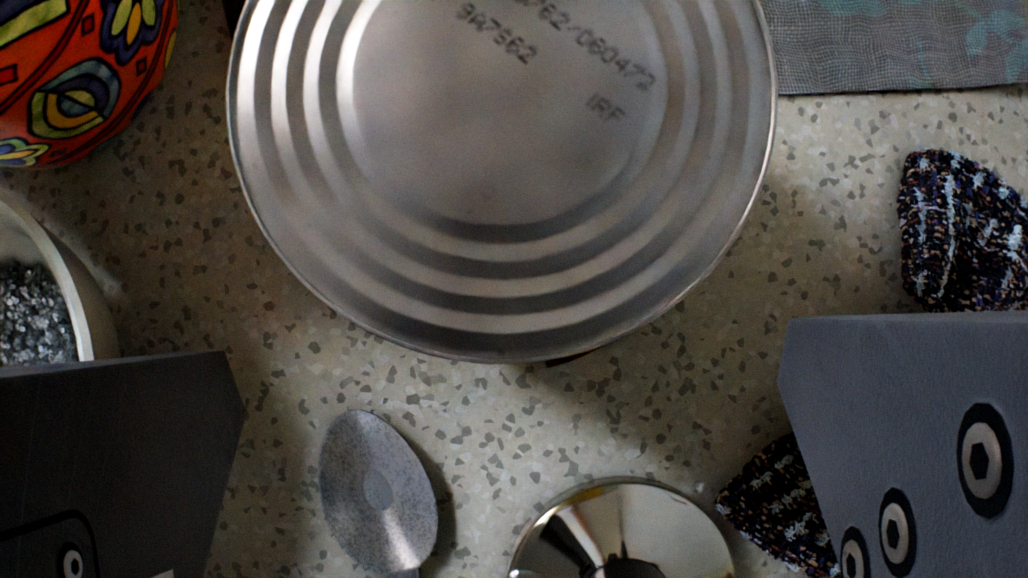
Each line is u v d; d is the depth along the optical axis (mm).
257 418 210
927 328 62
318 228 112
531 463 212
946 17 214
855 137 216
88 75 170
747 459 213
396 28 112
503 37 112
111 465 68
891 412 70
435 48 112
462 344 112
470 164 112
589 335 112
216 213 211
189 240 211
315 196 111
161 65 202
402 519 207
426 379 211
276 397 210
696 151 113
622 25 113
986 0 210
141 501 73
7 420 52
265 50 112
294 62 112
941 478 60
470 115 112
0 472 50
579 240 112
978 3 211
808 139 216
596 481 208
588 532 199
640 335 213
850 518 80
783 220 215
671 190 113
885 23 214
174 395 84
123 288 210
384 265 111
